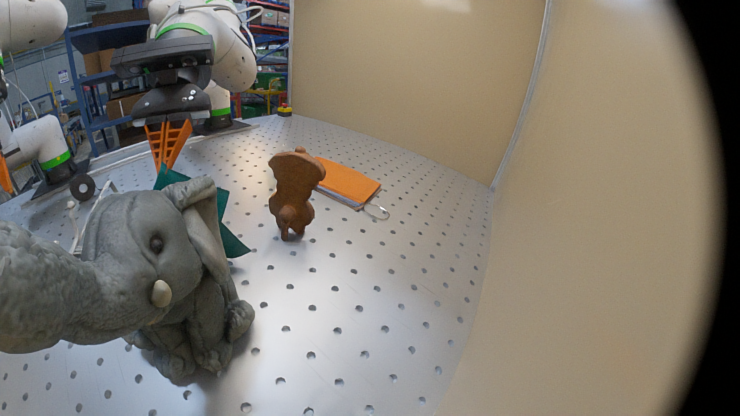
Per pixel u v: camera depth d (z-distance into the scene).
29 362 0.146
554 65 0.208
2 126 0.309
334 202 0.514
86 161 0.710
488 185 0.646
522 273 0.174
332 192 0.531
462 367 0.182
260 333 0.259
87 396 0.148
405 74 0.746
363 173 0.653
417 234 0.422
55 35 0.187
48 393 0.128
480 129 0.599
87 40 0.825
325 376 0.212
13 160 0.381
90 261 0.088
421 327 0.254
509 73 0.425
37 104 5.229
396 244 0.398
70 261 0.059
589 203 0.084
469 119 0.620
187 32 0.221
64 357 0.176
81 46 0.887
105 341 0.075
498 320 0.173
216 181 0.588
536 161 0.257
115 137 2.625
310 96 1.214
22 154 0.412
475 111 0.588
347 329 0.263
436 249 0.383
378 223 0.452
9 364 0.127
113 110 1.128
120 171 0.662
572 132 0.133
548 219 0.157
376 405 0.177
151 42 0.170
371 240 0.408
